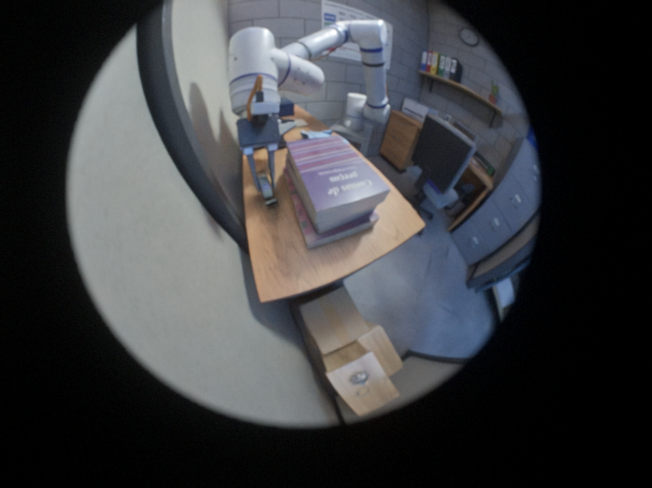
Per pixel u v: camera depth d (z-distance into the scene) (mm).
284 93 999
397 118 1338
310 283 215
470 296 429
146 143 79
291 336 400
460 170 487
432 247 923
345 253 251
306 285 212
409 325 519
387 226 285
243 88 185
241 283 244
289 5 402
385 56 857
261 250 258
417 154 820
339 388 145
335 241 270
